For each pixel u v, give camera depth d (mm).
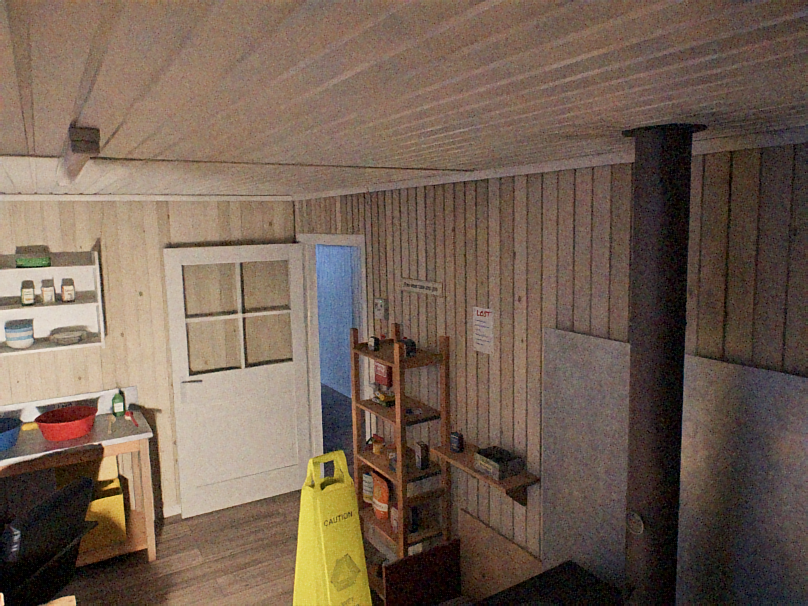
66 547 2803
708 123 1480
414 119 1324
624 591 1652
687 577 1909
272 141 1627
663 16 675
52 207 3814
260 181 3147
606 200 2107
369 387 3717
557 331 2312
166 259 4090
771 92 1113
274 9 628
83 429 3617
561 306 2331
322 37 727
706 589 1855
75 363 3962
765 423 1661
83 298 3944
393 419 2981
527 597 2057
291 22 672
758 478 1689
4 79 895
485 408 2794
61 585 2953
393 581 2812
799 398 1580
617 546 2143
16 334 3597
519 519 2647
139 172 2462
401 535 2951
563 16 669
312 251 4665
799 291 1591
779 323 1641
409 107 1184
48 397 3896
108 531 3742
